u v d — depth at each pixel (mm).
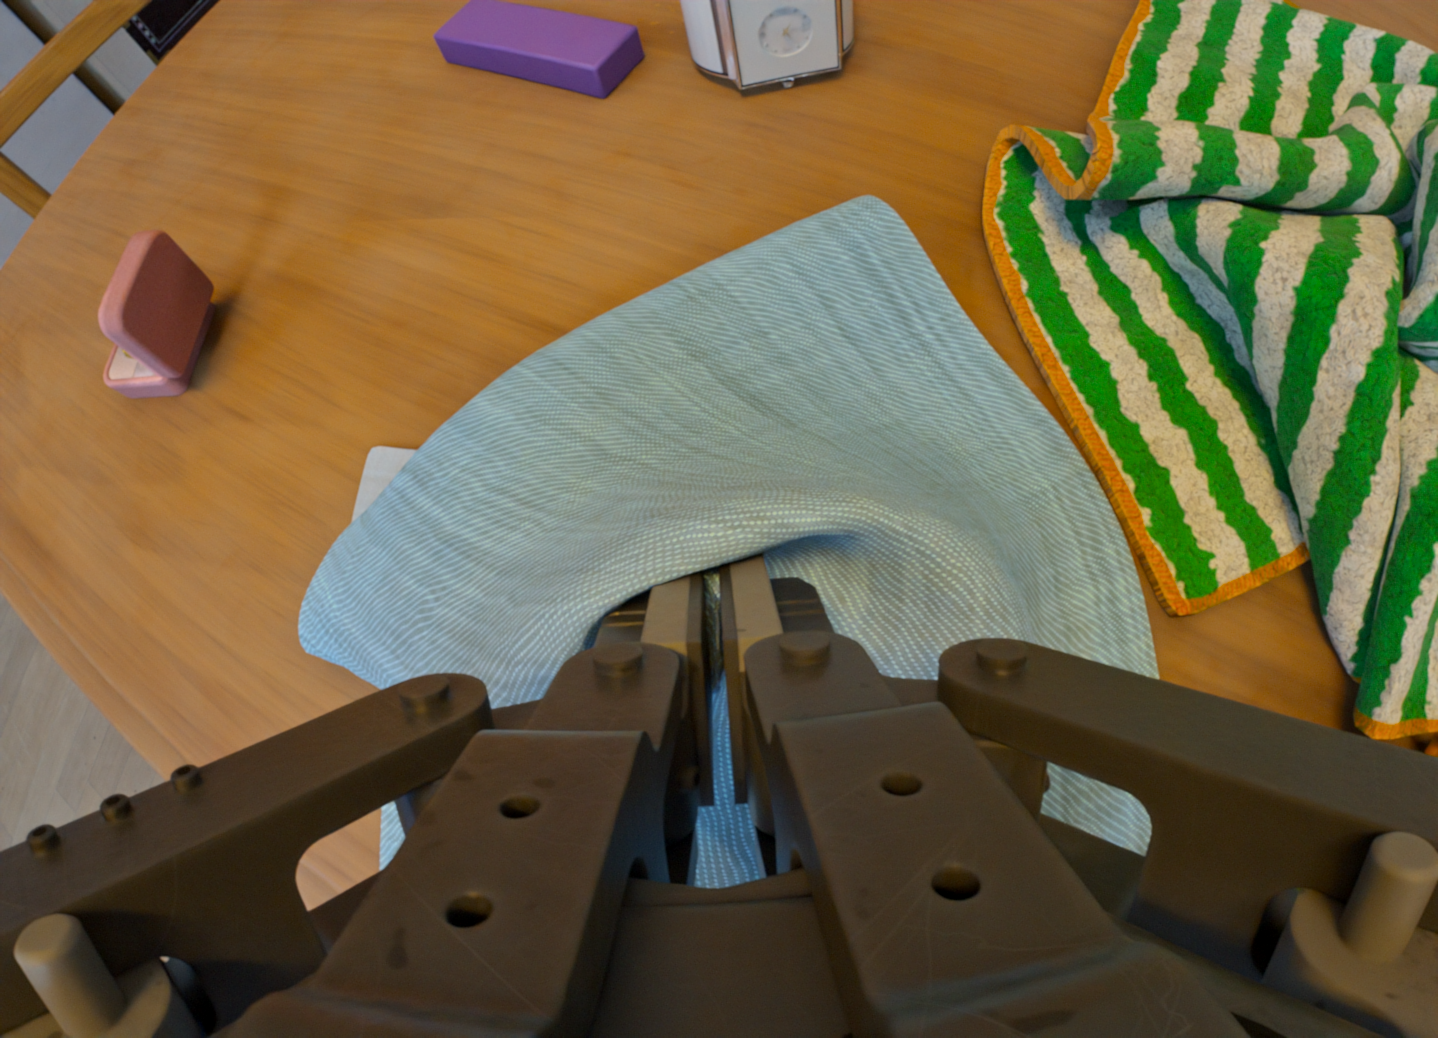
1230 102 199
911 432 183
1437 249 125
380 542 154
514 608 111
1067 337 190
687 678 78
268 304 235
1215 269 170
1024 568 169
